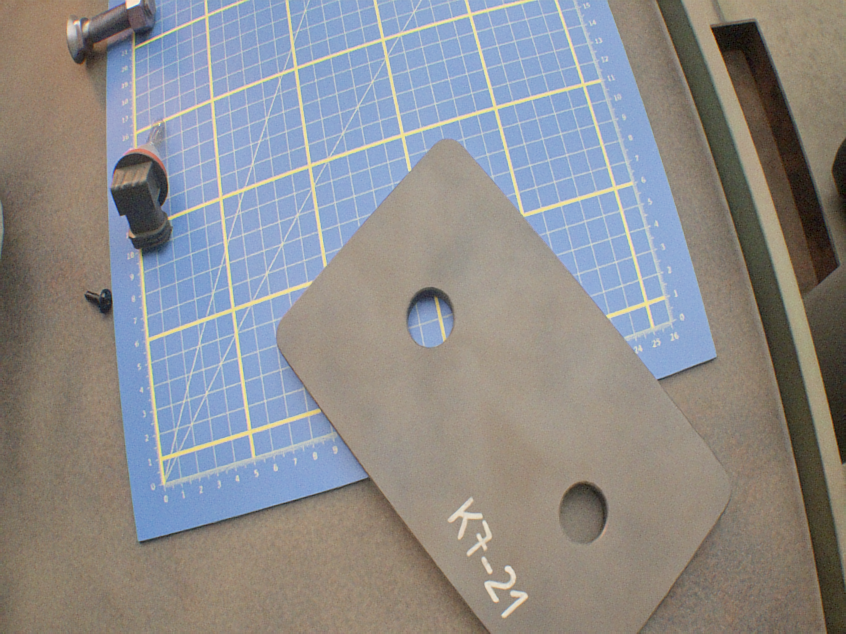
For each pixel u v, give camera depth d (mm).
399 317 317
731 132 317
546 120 348
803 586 295
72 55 355
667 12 356
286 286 333
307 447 316
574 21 361
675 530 292
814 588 295
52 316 338
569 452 302
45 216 352
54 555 310
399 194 330
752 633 292
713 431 314
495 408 307
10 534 313
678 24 346
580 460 301
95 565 309
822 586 291
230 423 320
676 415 303
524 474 300
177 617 303
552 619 286
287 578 307
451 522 297
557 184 340
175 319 332
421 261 323
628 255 331
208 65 363
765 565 299
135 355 329
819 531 290
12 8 390
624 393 306
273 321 330
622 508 295
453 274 321
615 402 306
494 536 295
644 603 286
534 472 300
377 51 360
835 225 1218
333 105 354
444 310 328
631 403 305
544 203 338
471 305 317
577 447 302
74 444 323
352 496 314
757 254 316
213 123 355
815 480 289
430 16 364
